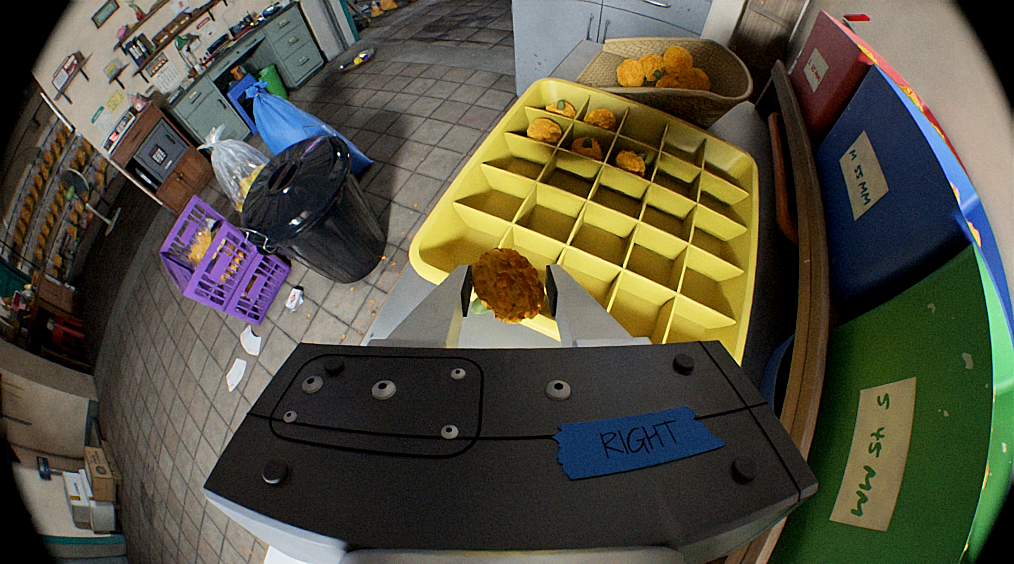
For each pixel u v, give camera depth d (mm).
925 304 75
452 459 54
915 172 83
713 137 328
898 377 87
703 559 52
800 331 189
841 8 300
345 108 1725
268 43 1418
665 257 315
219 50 1179
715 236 319
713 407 62
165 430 986
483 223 315
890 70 152
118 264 1529
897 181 105
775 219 332
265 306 1189
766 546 116
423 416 63
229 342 1168
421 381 72
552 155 323
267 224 746
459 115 1582
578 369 76
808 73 247
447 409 65
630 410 64
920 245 84
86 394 865
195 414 1032
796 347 187
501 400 67
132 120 765
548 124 339
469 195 325
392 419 61
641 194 327
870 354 119
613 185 338
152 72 831
